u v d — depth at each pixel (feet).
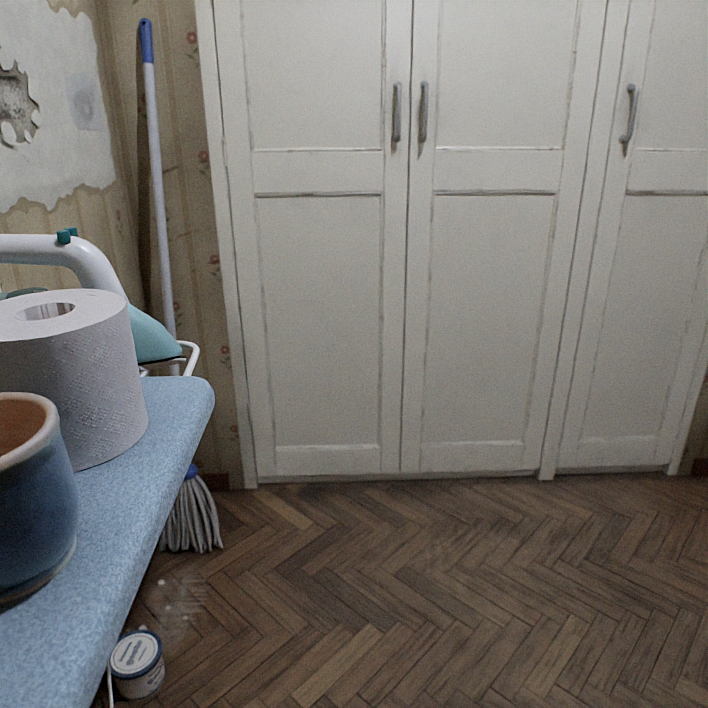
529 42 4.091
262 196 4.507
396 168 4.423
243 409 5.289
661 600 4.253
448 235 4.686
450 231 4.673
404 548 4.858
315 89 4.188
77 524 0.946
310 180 4.444
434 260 4.773
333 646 3.936
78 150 3.540
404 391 5.264
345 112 4.263
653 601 4.247
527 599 4.306
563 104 4.279
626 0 3.958
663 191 4.565
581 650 3.862
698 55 4.148
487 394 5.335
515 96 4.247
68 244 1.666
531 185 4.509
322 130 4.312
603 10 3.987
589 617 4.127
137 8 3.891
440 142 4.375
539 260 4.799
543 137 4.378
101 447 1.205
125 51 4.005
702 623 4.033
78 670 0.755
